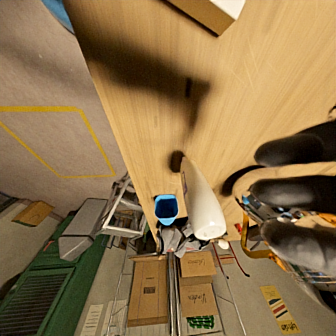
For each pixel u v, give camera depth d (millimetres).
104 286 1627
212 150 175
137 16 80
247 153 184
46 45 616
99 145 1095
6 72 684
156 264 1656
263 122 146
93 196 1757
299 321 1386
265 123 147
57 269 1377
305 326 1356
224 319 1395
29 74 697
